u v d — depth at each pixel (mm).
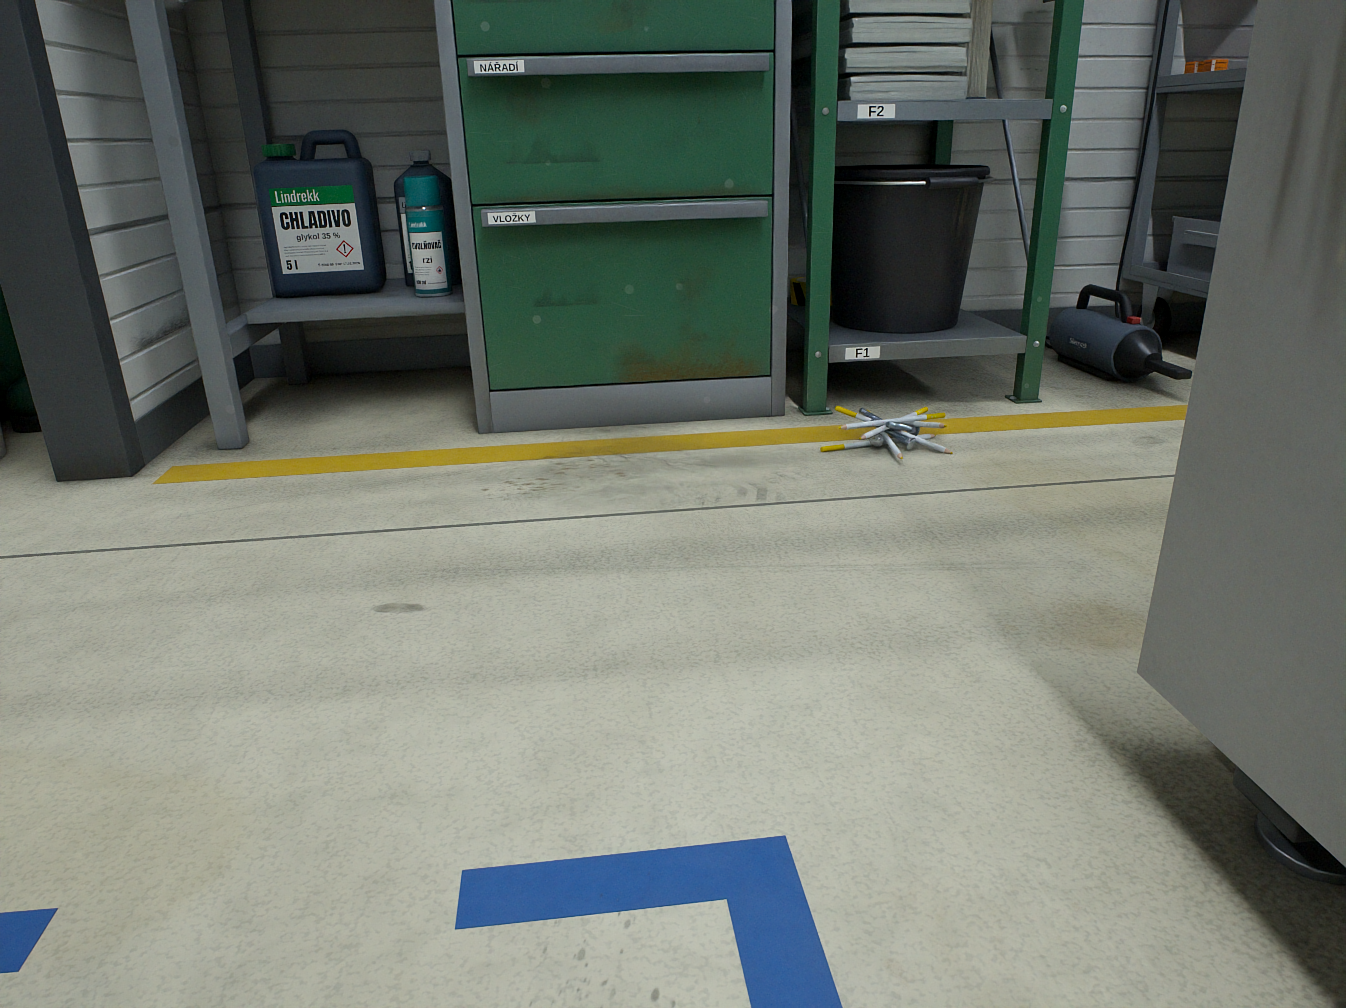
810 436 1451
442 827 639
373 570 1031
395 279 1822
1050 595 938
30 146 1170
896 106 1395
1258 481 537
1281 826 561
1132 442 1391
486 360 1469
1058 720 738
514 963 530
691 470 1317
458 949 540
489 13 1279
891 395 1670
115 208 1356
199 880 594
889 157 1918
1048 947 530
